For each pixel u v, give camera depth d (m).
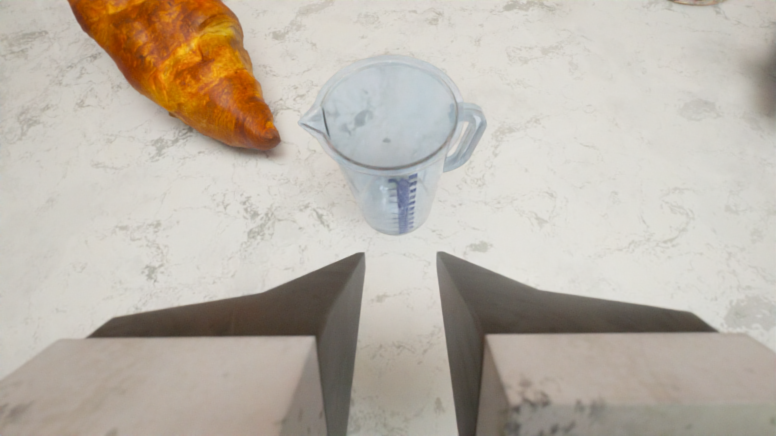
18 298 0.172
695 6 0.251
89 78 0.237
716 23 0.243
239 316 0.054
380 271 0.172
